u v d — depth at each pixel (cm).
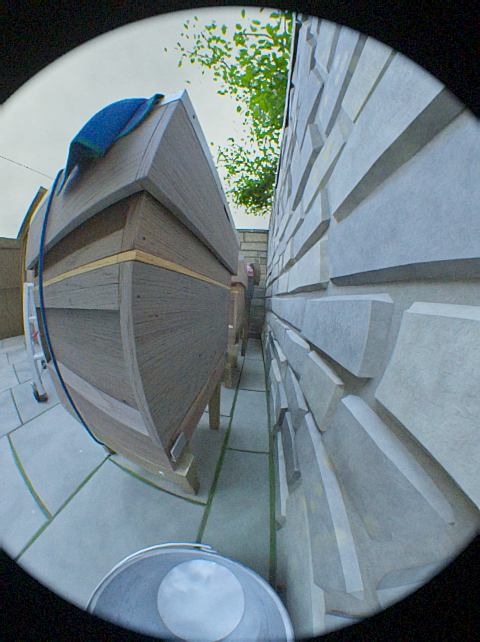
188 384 21.9
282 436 41.4
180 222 14.0
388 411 7.8
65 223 7.2
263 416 69.1
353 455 9.8
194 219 13.6
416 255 5.7
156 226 10.4
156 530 13.0
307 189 29.4
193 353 23.5
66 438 27.7
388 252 9.1
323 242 26.1
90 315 14.0
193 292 21.3
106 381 16.0
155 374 13.2
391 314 10.6
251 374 116.4
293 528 11.1
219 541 13.2
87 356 16.0
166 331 15.1
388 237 8.6
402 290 8.9
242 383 102.4
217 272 33.1
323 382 23.4
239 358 148.0
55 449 20.4
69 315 15.4
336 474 12.1
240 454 45.7
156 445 13.4
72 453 23.7
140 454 15.6
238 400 82.7
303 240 38.0
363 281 15.3
